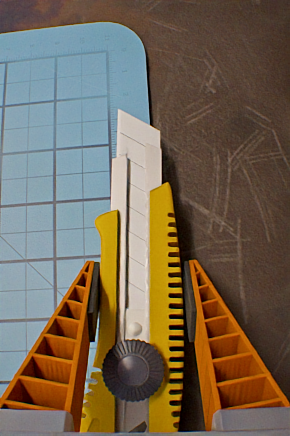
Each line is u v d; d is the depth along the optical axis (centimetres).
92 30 23.6
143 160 20.2
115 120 22.2
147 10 24.2
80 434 9.5
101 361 17.5
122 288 18.5
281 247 20.5
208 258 20.6
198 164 21.8
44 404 13.3
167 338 17.6
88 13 24.4
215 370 13.9
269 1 24.0
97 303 17.9
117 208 19.4
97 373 17.6
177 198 21.4
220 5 24.1
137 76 22.7
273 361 19.3
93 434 9.5
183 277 19.2
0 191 21.5
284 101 22.4
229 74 22.9
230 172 21.6
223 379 14.2
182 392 19.1
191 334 16.7
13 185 21.6
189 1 24.3
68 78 22.9
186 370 19.4
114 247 18.7
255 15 23.8
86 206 21.1
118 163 19.9
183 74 23.1
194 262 18.9
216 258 20.6
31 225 21.0
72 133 22.1
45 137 22.1
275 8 23.9
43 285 20.3
